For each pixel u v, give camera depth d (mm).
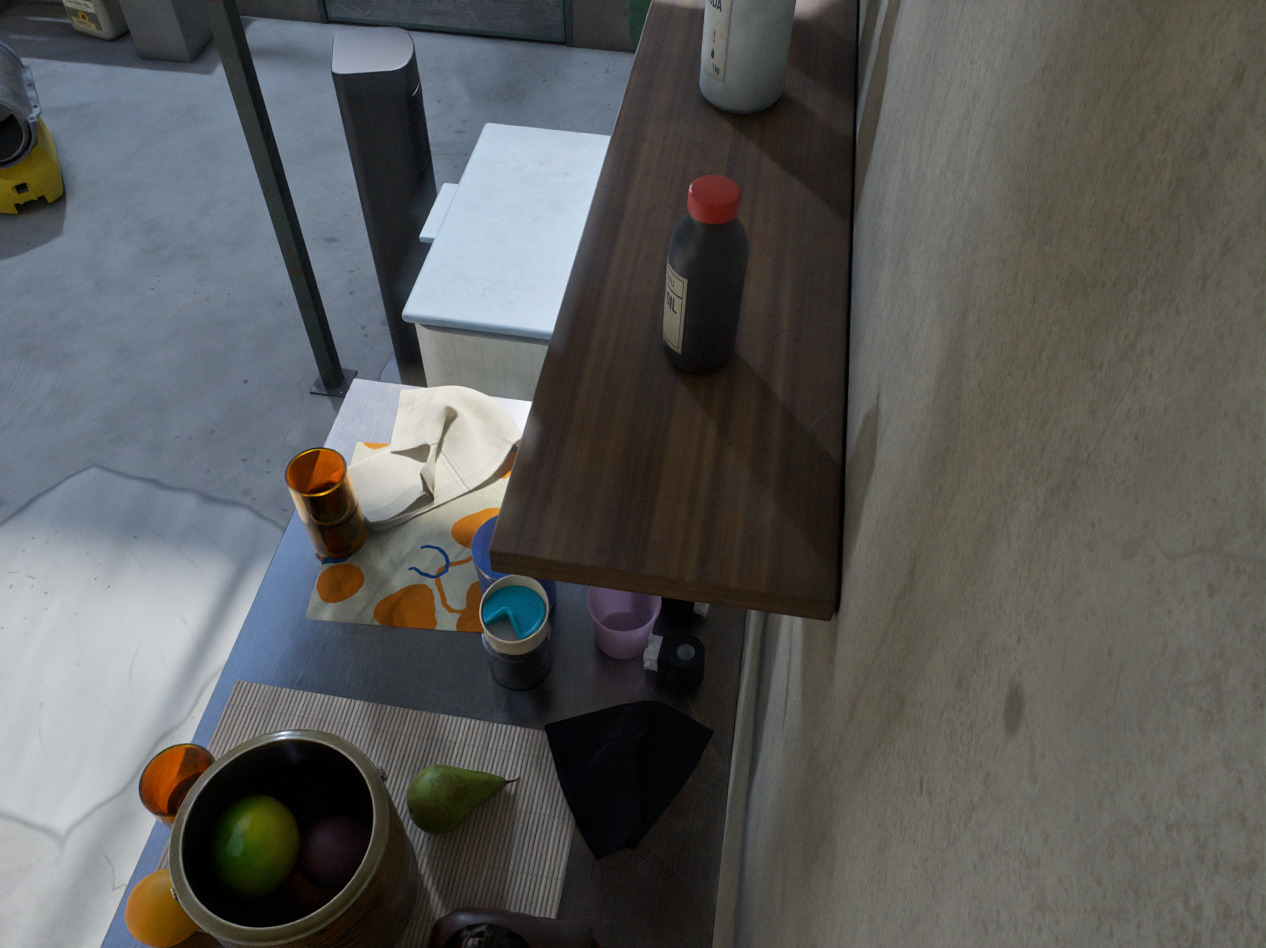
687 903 913
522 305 1427
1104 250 225
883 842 364
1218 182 173
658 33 925
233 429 2349
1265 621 141
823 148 816
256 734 1002
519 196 1582
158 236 2776
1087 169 243
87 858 1740
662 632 1085
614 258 728
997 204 328
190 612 2046
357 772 838
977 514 301
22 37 3428
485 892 912
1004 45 347
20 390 2415
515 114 3165
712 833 952
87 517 2187
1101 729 191
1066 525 225
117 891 1707
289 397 2413
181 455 2298
